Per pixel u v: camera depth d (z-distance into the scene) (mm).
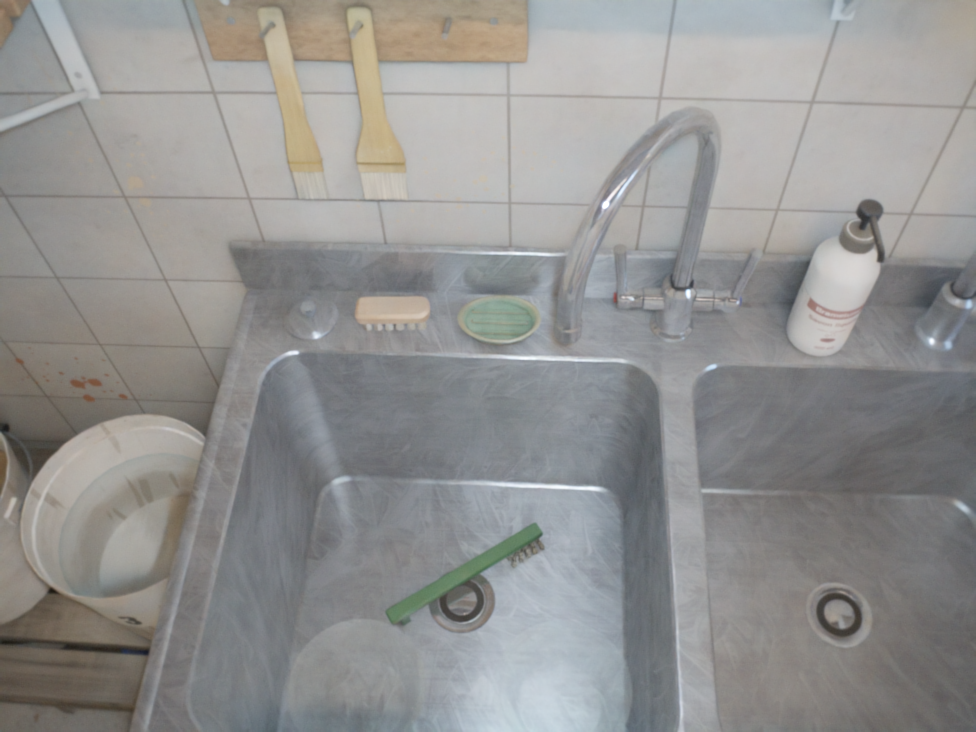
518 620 1188
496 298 1101
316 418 1190
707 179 873
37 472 1500
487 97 882
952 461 1199
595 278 1081
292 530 1179
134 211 1043
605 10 794
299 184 943
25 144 963
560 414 1158
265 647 1071
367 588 1218
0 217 1063
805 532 1249
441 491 1301
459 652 1165
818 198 968
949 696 1113
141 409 1425
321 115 911
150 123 931
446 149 941
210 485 976
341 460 1281
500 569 1230
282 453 1136
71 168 990
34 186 1016
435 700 1130
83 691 1287
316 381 1128
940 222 986
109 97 904
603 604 1197
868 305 1094
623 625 1179
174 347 1274
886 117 872
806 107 869
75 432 1502
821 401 1103
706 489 1290
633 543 1164
